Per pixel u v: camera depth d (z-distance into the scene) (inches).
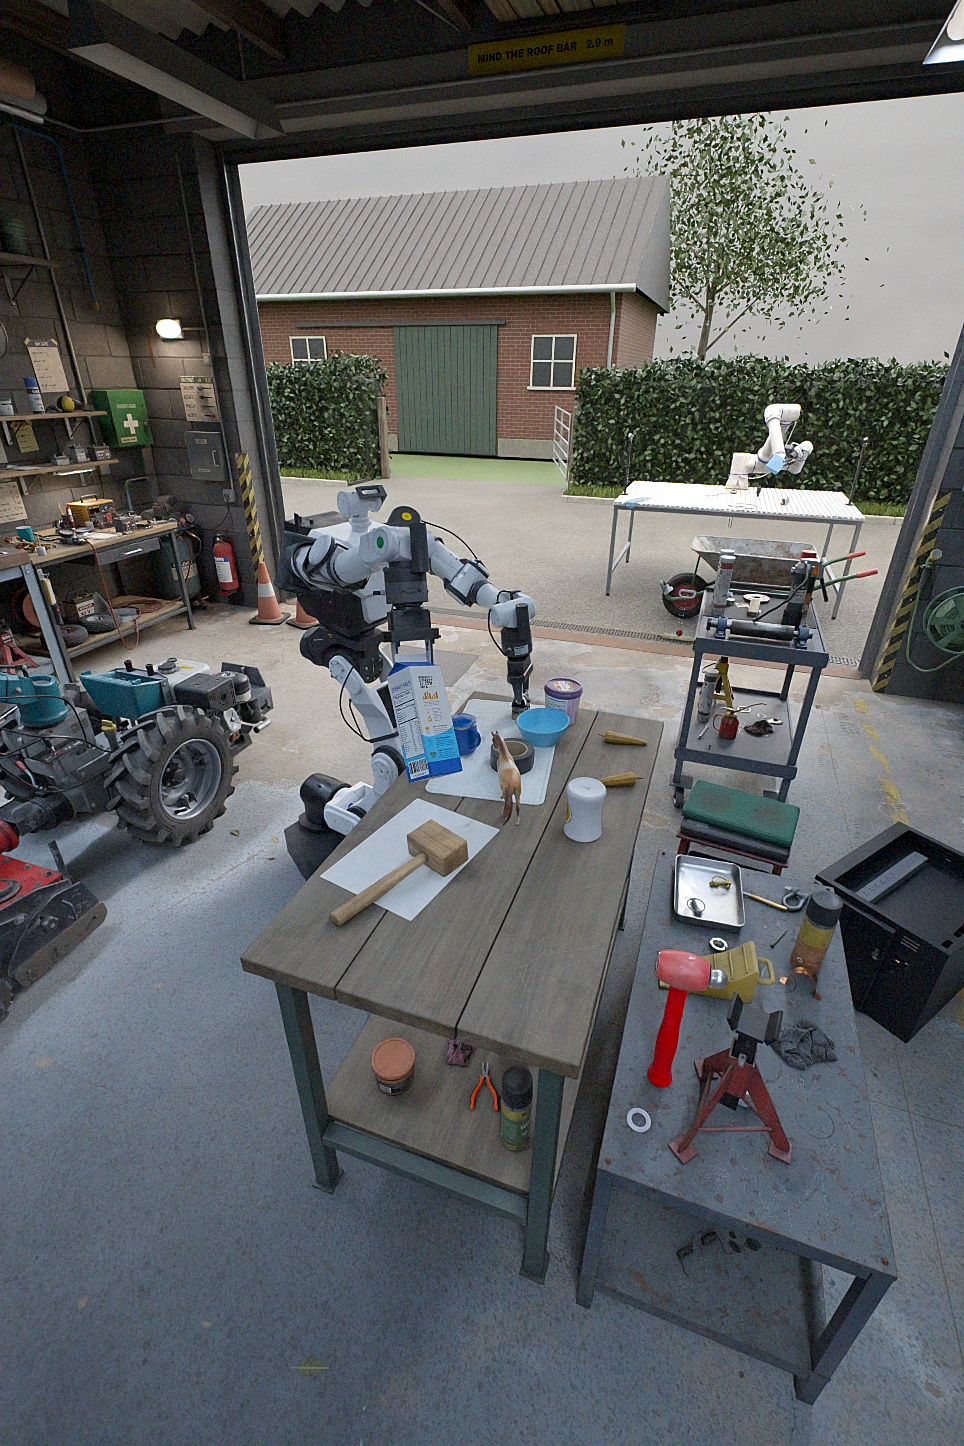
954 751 134.89
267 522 204.47
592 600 223.62
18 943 78.18
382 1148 56.34
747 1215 41.73
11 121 146.83
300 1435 47.14
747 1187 43.17
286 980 45.08
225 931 89.54
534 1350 51.38
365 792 98.50
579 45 125.07
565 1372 50.26
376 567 54.17
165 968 83.89
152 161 160.98
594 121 136.12
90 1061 72.50
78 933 85.84
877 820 113.54
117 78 152.36
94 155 165.25
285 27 139.58
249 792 119.21
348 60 138.64
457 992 43.38
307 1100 54.96
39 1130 65.87
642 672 169.33
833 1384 49.81
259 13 132.38
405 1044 60.91
